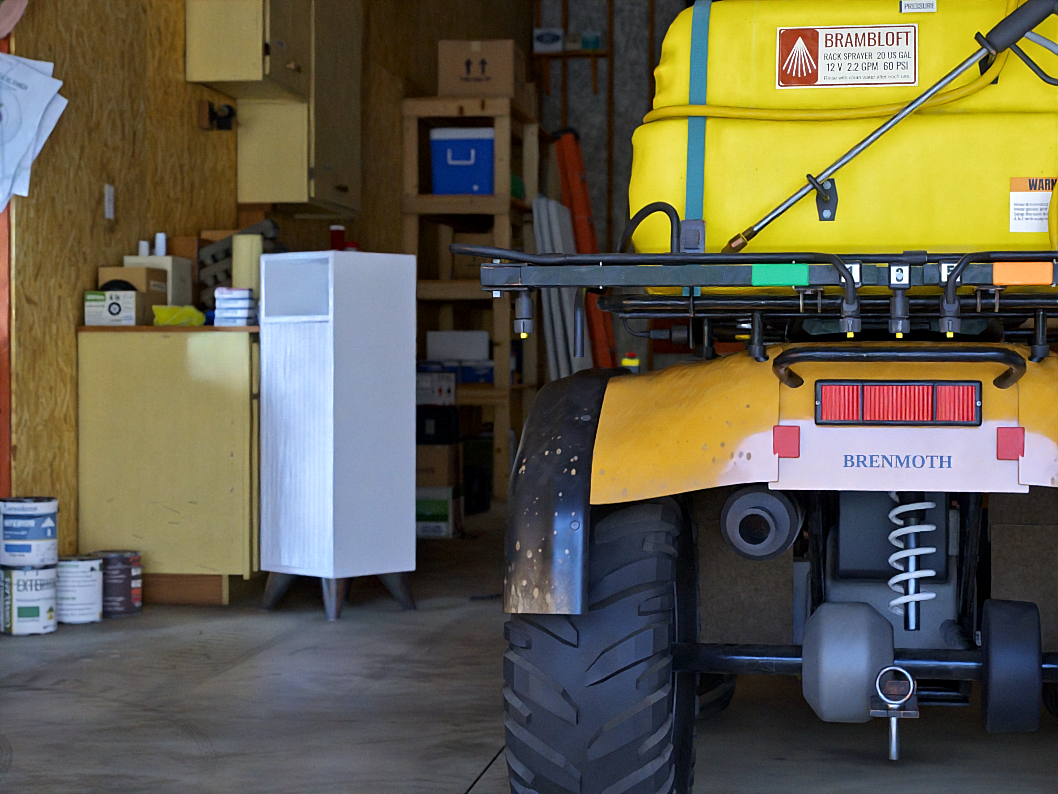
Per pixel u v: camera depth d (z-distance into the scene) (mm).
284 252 7396
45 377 6338
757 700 4706
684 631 3385
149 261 6969
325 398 6172
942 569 3417
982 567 4011
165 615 6274
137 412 6580
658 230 2883
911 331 3312
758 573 3540
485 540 8978
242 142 8397
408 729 4323
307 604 6570
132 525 6589
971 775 3849
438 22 12856
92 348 6597
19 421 6133
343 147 8906
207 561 6556
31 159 6047
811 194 2825
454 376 9245
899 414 2783
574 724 2948
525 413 12840
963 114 2803
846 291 2603
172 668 5181
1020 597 3467
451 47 11732
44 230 6324
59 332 6453
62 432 6483
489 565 7860
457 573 7556
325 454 6175
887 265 2822
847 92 2859
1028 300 2738
